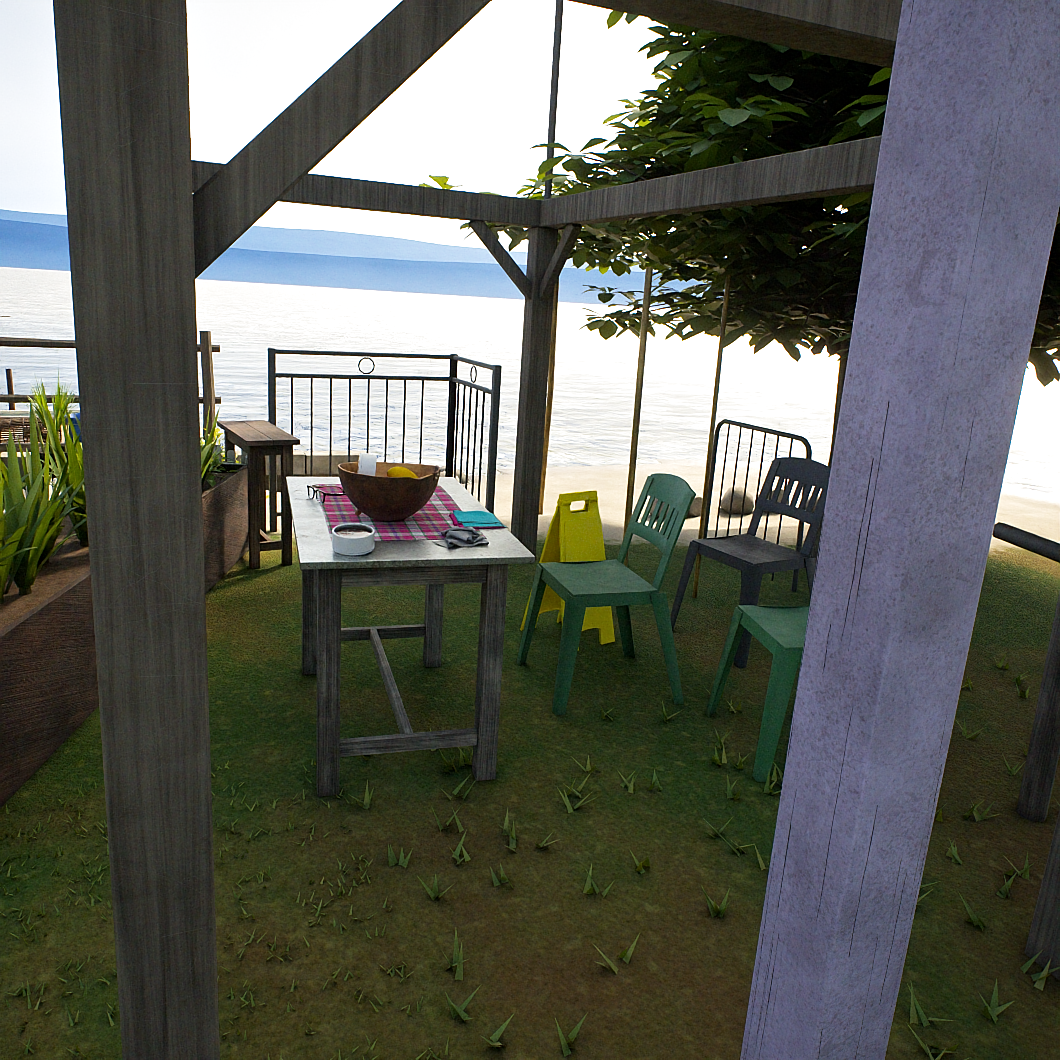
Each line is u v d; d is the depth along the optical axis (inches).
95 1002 67.91
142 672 38.57
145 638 38.24
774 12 42.41
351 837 90.32
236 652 133.57
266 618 147.87
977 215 28.03
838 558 33.67
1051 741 98.90
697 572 170.89
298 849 87.86
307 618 125.20
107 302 34.36
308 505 108.98
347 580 91.75
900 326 30.42
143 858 40.79
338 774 97.01
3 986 68.87
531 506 187.08
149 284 34.76
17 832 87.74
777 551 146.16
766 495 153.66
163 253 34.67
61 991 68.74
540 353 178.85
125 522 36.70
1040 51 27.31
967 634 33.05
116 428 35.65
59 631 102.43
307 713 115.92
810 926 36.03
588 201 152.63
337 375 196.88
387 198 159.26
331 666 93.48
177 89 33.42
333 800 96.63
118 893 40.77
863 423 32.19
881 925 35.63
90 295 34.08
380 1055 64.80
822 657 34.71
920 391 29.74
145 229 34.21
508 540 98.91
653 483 130.67
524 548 96.13
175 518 37.43
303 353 192.63
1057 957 76.68
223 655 132.21
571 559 141.40
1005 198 28.29
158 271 34.76
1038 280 29.77
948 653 32.91
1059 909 76.32
